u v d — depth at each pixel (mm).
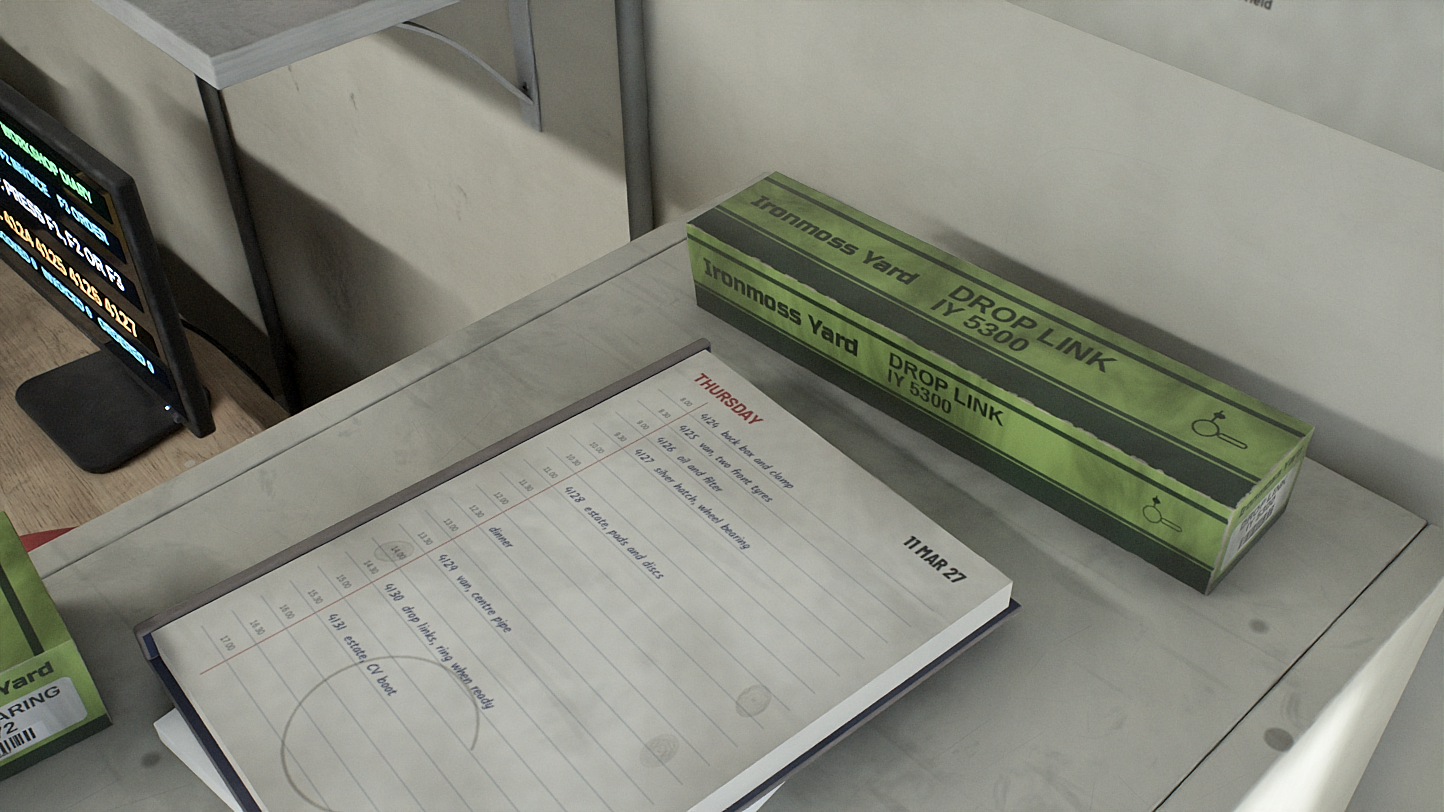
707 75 966
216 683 564
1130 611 626
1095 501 652
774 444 668
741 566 608
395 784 527
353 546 621
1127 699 590
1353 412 705
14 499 1545
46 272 1579
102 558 661
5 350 1749
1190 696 590
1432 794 782
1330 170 654
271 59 838
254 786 527
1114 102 726
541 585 602
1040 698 591
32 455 1599
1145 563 648
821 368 749
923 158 848
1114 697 591
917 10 797
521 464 660
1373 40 608
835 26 851
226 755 554
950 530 666
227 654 575
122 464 1585
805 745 551
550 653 573
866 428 722
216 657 574
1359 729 679
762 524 628
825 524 627
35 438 1622
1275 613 624
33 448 1608
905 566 607
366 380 758
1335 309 686
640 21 977
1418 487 697
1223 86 673
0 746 557
